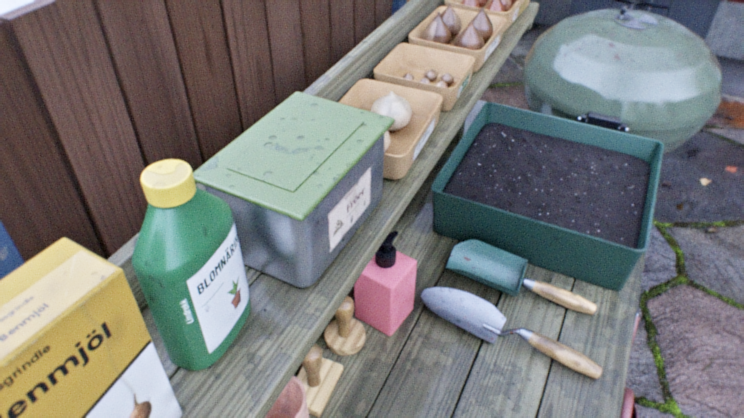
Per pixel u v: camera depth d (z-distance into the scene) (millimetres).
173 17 682
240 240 546
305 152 539
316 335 522
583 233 1050
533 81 1688
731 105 3209
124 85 644
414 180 683
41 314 312
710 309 2082
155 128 708
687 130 1572
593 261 1019
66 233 629
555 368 920
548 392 887
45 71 550
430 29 907
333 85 749
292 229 495
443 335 970
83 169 625
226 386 469
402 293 931
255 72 868
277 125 576
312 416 855
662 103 1501
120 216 697
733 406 1786
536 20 4125
